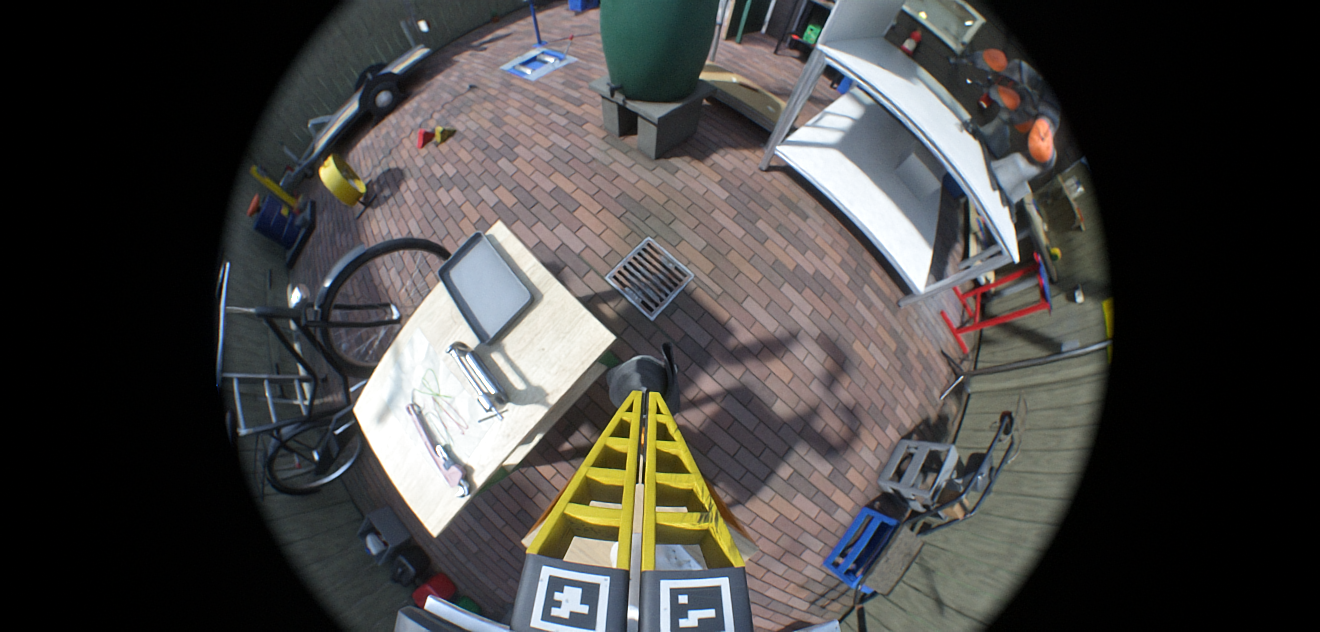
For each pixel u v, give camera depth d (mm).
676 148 1498
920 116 630
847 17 582
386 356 513
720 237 1365
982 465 567
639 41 769
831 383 1230
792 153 1281
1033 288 905
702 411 1160
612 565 449
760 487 1084
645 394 123
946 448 815
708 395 1179
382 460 440
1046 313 713
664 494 81
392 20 974
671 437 99
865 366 1264
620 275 1275
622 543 56
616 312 1236
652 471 80
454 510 444
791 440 1147
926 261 1217
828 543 1010
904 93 675
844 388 1232
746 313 1277
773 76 1886
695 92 1176
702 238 1359
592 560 471
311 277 1080
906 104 634
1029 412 631
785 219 1433
